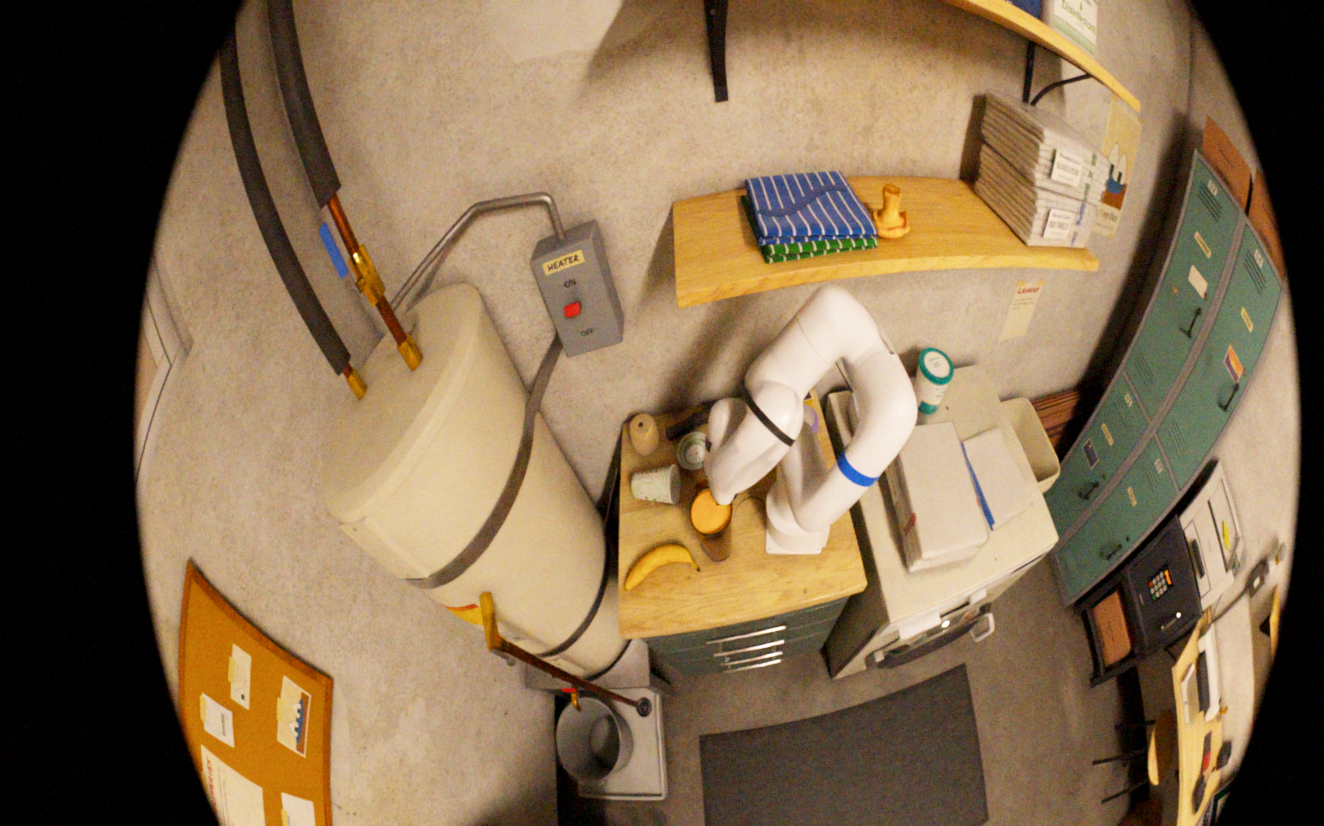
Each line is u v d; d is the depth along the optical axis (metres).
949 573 0.753
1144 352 0.703
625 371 0.962
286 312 0.374
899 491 0.797
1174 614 0.514
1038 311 0.947
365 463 0.411
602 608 1.010
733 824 1.149
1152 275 0.744
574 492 0.896
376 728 0.482
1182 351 0.487
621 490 0.970
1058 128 0.395
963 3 0.285
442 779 0.636
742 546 0.853
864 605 0.911
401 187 0.509
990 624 0.942
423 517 0.466
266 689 0.196
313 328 0.367
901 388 0.445
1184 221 0.346
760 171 0.661
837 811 1.115
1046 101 0.482
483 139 0.516
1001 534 0.767
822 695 1.379
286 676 0.264
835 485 0.521
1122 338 1.040
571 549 0.840
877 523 0.850
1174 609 0.520
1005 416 0.935
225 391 0.199
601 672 1.174
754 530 0.869
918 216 0.574
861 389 0.485
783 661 1.479
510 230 0.655
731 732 1.351
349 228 0.318
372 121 0.388
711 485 0.667
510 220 0.641
